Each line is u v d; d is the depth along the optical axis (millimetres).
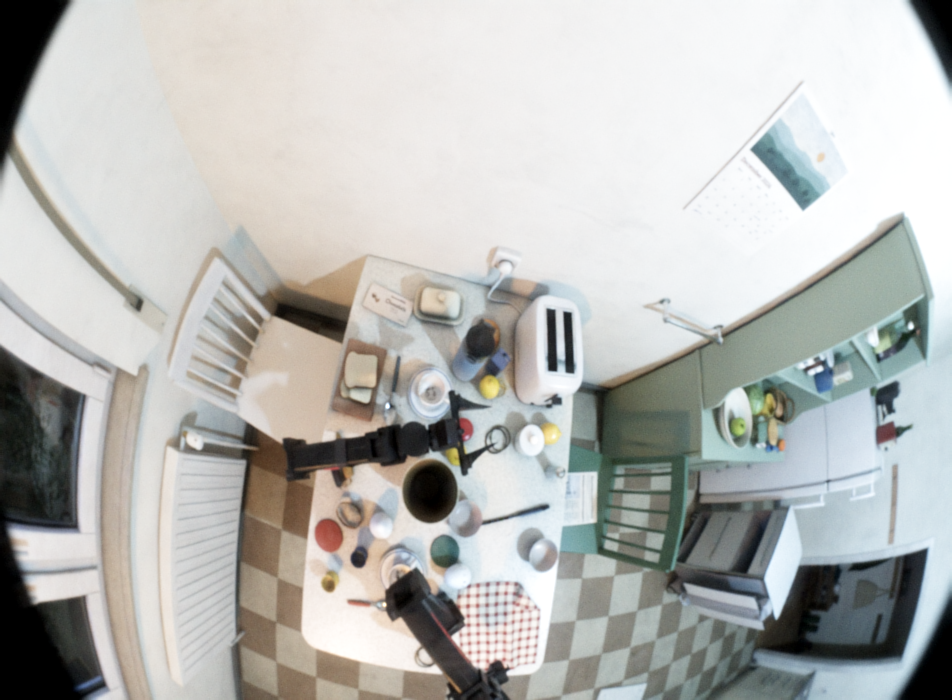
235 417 1213
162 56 299
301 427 1093
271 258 1140
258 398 1069
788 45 237
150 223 513
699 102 421
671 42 349
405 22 399
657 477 1926
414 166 700
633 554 1732
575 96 493
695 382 1223
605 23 360
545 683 1366
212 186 746
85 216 247
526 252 933
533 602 848
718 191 568
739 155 470
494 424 999
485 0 362
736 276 799
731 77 351
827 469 966
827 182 394
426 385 959
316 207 852
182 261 709
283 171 717
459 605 809
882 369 656
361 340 963
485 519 908
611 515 1774
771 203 528
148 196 476
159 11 194
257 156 660
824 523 1520
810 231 537
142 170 420
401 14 386
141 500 517
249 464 1339
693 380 1238
